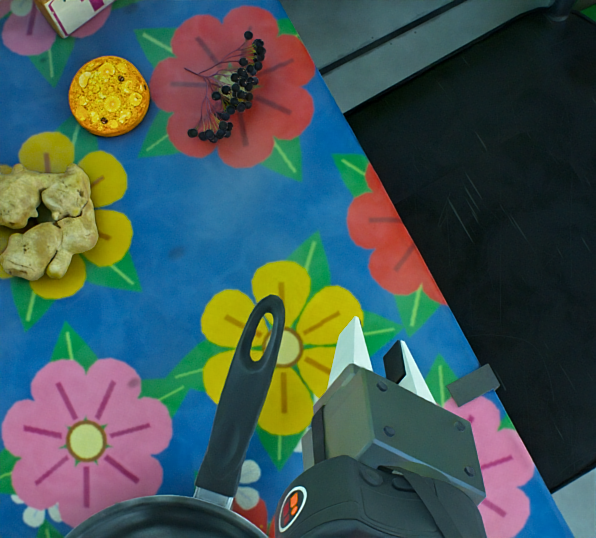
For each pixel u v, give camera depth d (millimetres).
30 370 1166
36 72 1205
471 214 1469
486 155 1477
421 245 1466
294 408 1153
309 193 1179
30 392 1164
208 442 1152
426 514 720
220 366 1161
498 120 1483
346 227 1174
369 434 765
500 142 1479
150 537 1134
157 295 1172
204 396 1158
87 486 1150
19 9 1214
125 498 1148
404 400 807
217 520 1115
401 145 1484
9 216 1156
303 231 1175
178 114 1194
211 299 1169
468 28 1973
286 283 1169
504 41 1500
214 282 1171
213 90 1196
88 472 1152
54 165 1192
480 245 1463
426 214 1470
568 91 1485
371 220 1174
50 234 1152
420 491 726
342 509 702
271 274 1170
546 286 1454
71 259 1179
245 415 1104
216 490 1108
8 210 1154
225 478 1107
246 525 1101
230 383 1107
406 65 1968
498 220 1466
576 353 1443
